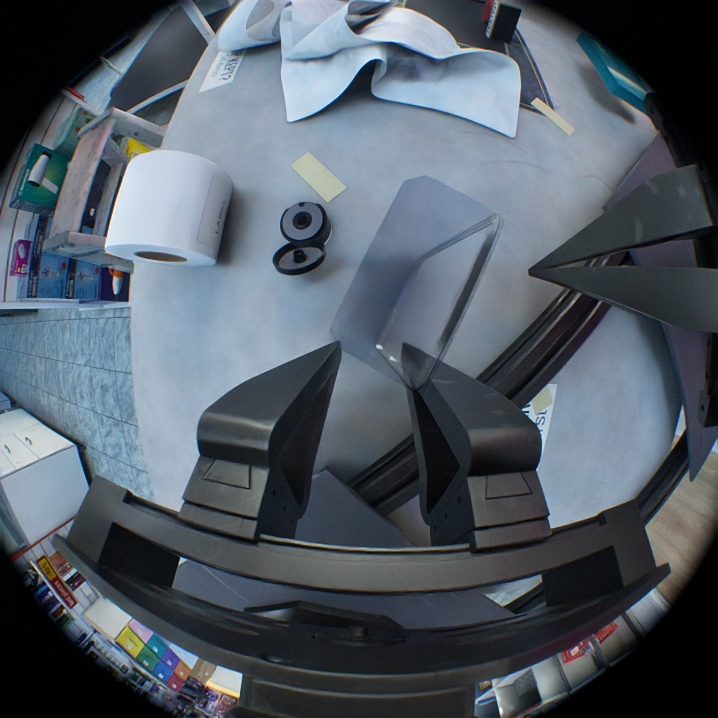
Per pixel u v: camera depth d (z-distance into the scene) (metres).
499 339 0.180
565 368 0.178
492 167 0.163
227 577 0.190
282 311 0.191
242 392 0.068
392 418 0.194
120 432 1.307
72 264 0.694
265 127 0.172
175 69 0.757
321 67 0.152
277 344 0.194
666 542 0.612
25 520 0.632
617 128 0.133
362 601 0.180
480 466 0.052
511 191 0.165
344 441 0.199
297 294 0.188
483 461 0.052
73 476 1.195
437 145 0.165
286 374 0.082
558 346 0.153
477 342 0.182
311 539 0.173
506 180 0.164
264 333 0.194
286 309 0.190
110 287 0.940
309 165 0.175
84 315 1.238
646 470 0.179
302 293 0.188
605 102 0.128
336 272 0.184
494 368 0.172
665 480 0.156
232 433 0.055
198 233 0.135
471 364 0.184
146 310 0.201
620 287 0.057
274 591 0.187
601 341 0.171
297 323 0.191
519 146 0.157
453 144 0.163
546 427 0.184
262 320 0.193
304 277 0.187
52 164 0.421
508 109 0.146
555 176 0.157
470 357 0.184
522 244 0.170
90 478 1.435
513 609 0.200
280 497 0.062
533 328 0.166
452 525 0.057
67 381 1.331
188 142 0.178
